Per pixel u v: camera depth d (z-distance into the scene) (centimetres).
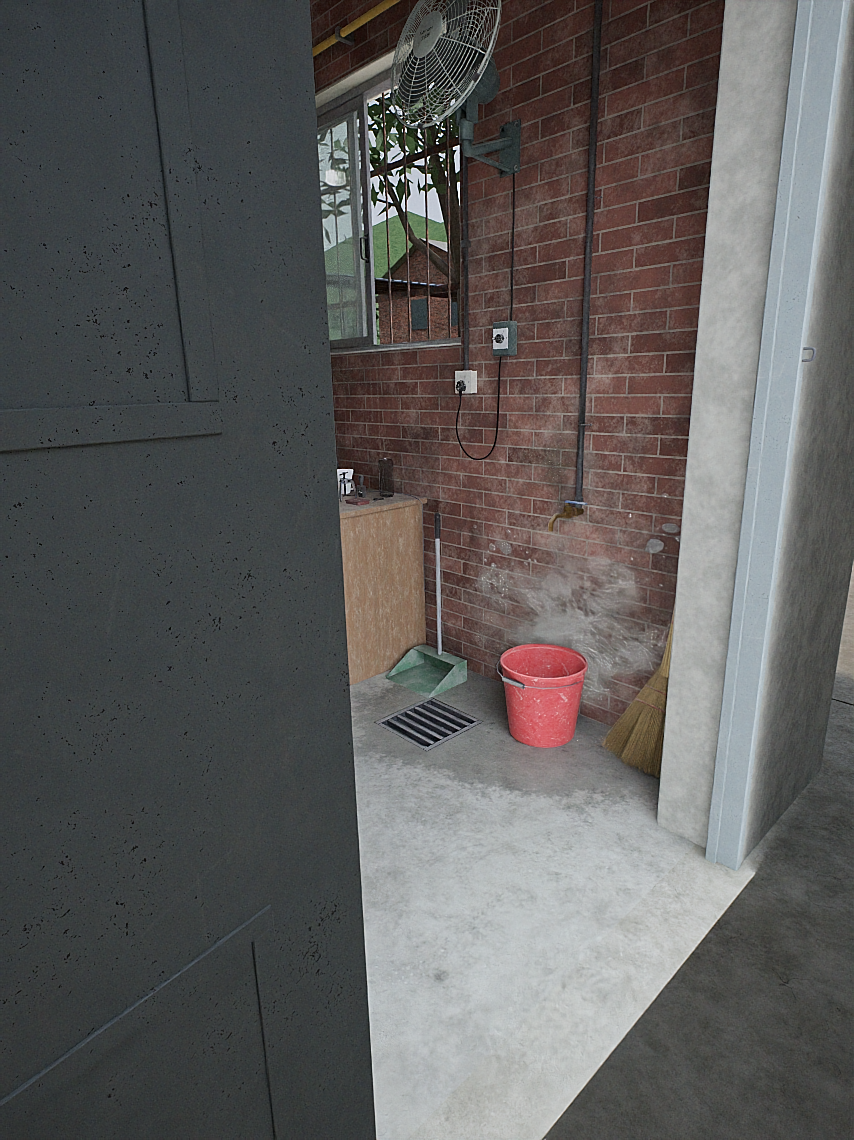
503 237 237.5
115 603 42.5
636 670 233.2
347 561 271.6
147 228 40.3
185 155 41.1
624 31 192.5
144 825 46.6
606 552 232.5
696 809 181.3
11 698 38.6
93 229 38.0
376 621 288.6
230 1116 57.5
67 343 37.9
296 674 55.4
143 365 41.5
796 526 157.1
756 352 147.0
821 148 128.4
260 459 49.3
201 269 43.1
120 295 39.7
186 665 47.2
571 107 209.0
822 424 156.6
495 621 279.2
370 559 279.8
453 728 248.9
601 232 210.1
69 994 44.2
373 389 306.8
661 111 189.5
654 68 188.5
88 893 44.2
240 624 50.2
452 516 285.4
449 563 292.8
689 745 178.9
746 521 151.9
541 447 243.8
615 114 199.3
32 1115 43.6
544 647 251.3
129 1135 49.7
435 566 300.0
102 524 41.0
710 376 155.4
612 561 231.4
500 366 247.3
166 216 41.1
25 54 34.2
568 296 223.2
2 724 38.4
